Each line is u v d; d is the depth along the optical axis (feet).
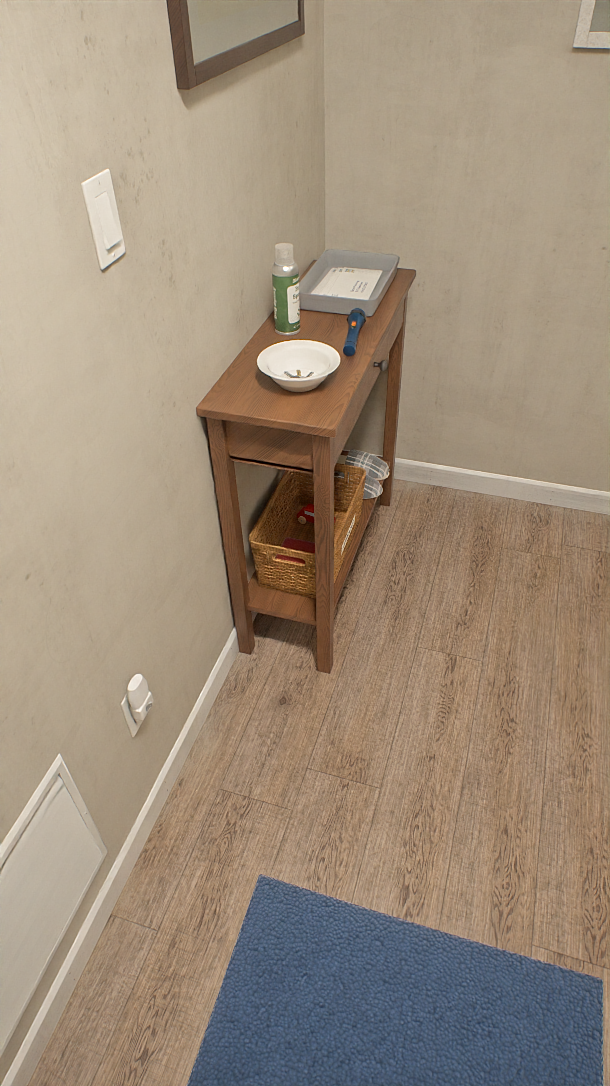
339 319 5.444
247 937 4.587
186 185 3.899
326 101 5.836
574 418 7.041
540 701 5.894
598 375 6.675
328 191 6.308
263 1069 4.067
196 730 5.675
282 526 6.482
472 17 5.179
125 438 3.791
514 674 6.103
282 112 5.019
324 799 5.299
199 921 4.687
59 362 3.117
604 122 5.357
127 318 3.581
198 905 4.762
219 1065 4.087
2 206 2.612
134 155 3.365
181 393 4.333
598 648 6.290
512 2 5.054
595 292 6.189
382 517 7.681
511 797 5.276
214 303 4.541
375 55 5.518
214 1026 4.228
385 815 5.196
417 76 5.526
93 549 3.694
